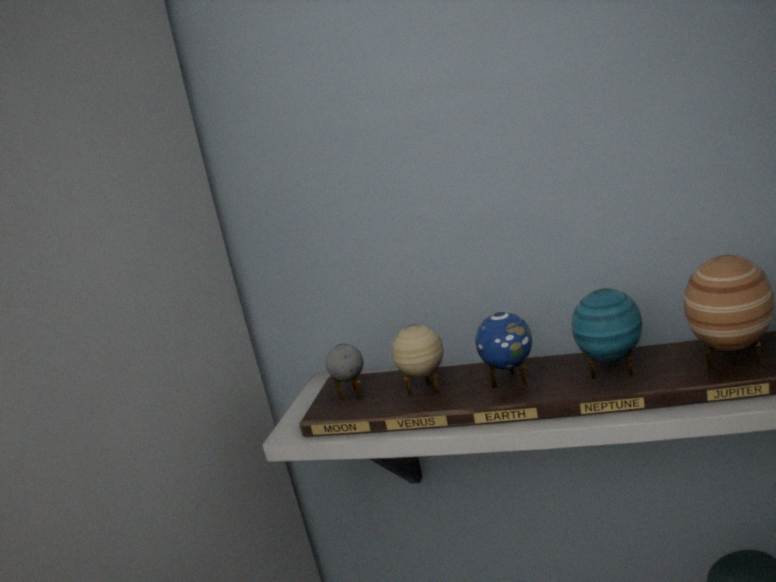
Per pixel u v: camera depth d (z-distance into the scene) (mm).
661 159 930
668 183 938
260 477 1113
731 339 846
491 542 1168
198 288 1020
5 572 676
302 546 1201
